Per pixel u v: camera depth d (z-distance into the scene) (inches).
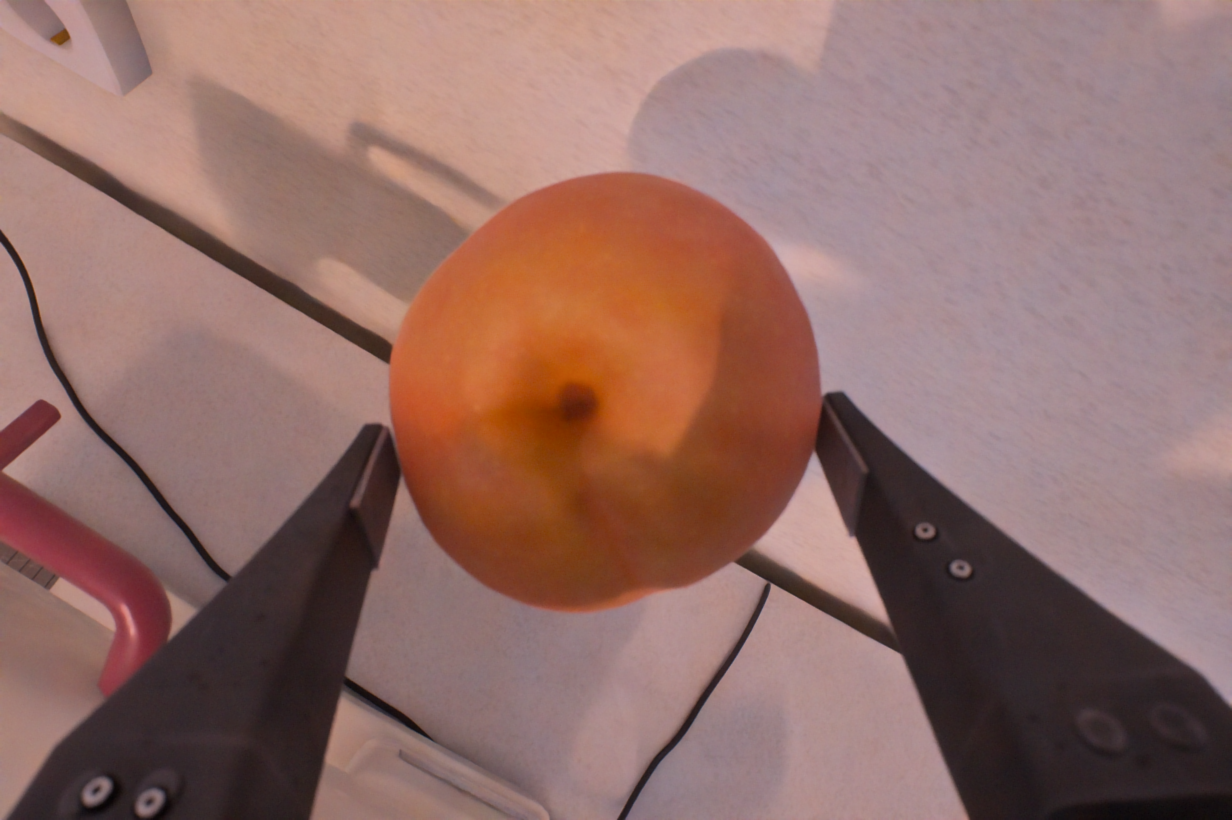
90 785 2.58
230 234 18.99
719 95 8.74
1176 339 8.32
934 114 7.59
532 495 4.00
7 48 16.11
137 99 15.27
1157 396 9.16
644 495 3.88
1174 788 2.36
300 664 3.30
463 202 13.03
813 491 15.84
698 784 16.89
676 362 3.77
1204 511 10.48
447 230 14.02
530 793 15.89
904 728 18.77
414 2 9.61
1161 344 8.48
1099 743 2.49
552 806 15.89
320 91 12.17
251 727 2.86
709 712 17.68
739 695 18.04
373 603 16.70
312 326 19.01
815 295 10.86
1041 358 9.66
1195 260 7.41
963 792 3.03
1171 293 7.87
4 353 16.54
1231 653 13.33
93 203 18.68
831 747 18.07
